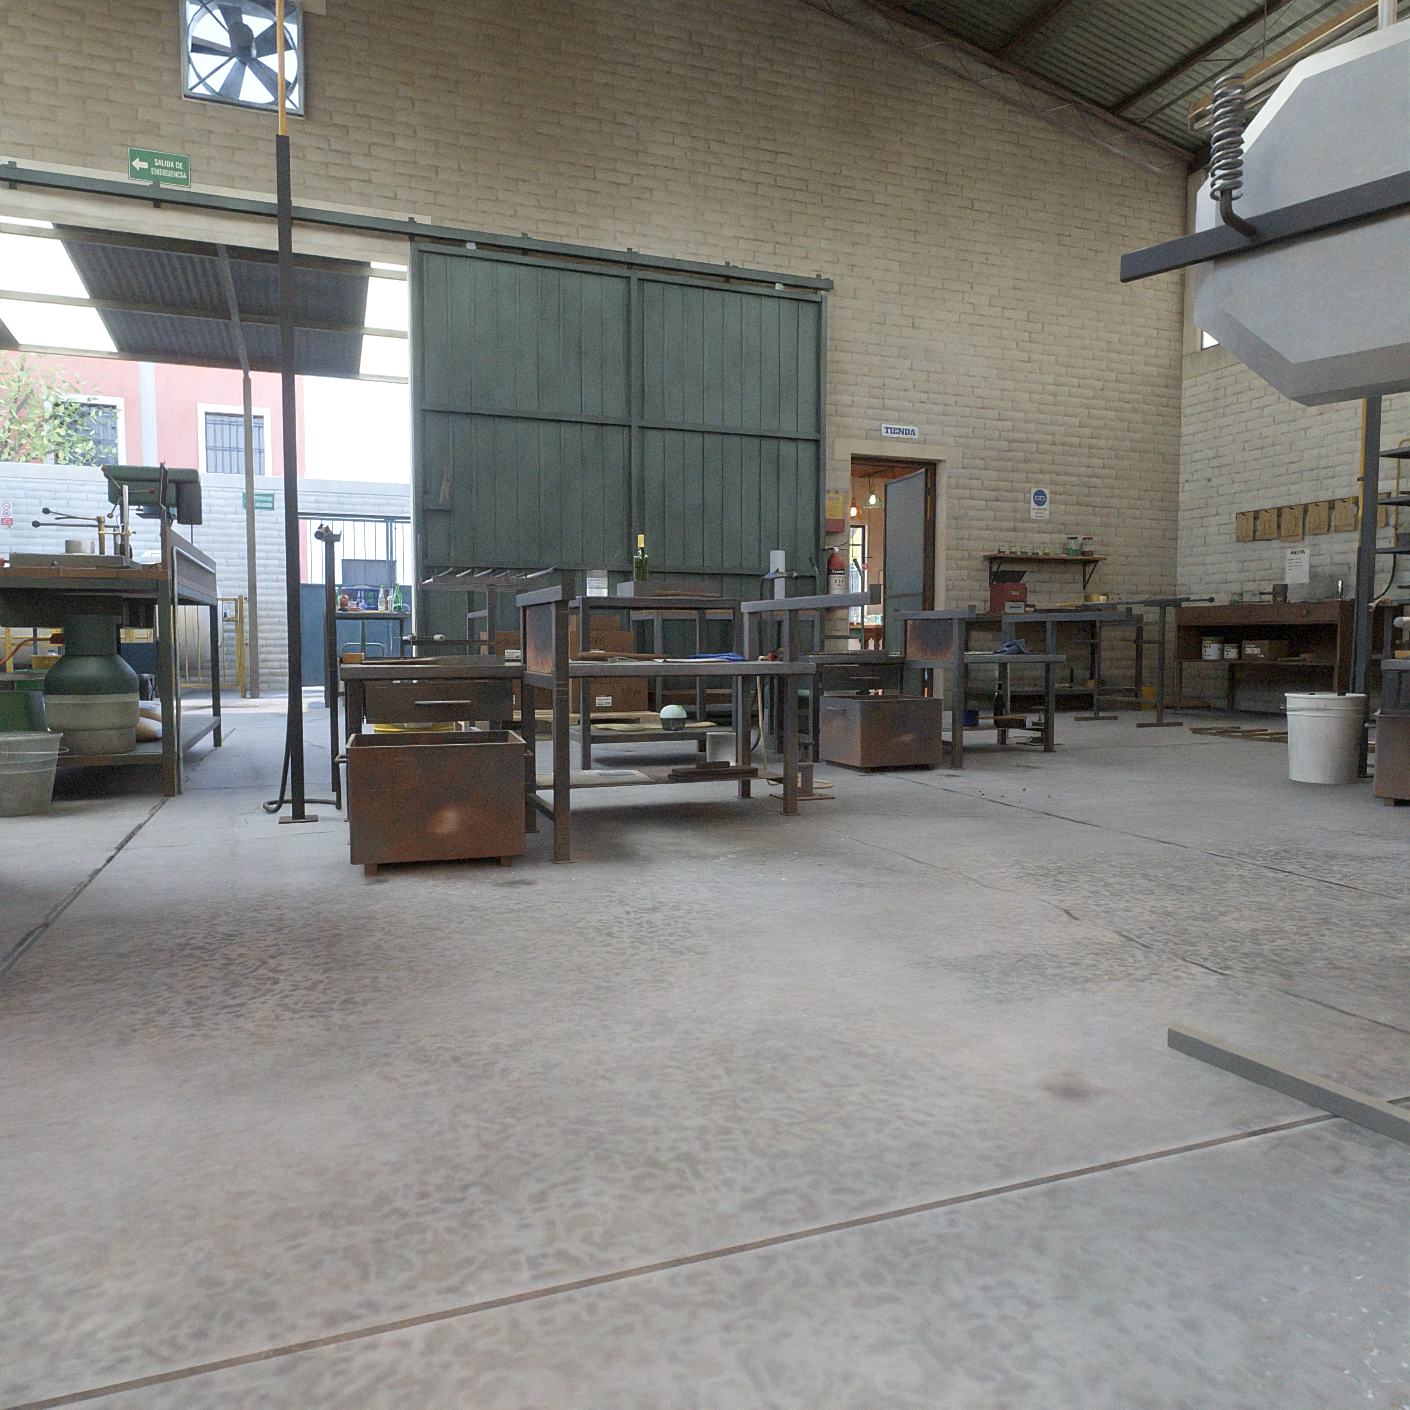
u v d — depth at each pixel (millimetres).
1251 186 915
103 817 3460
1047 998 1721
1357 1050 1503
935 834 3171
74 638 3809
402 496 12492
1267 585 8589
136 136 6383
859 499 13329
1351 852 2907
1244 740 6157
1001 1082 1394
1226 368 8935
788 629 3469
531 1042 1531
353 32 6784
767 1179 1143
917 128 8284
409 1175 1150
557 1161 1182
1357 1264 988
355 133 6821
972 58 8430
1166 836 3142
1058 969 1872
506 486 7191
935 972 1855
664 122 7551
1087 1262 991
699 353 7632
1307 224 872
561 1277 967
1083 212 8897
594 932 2106
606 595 4788
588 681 4719
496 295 7084
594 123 7371
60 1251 1007
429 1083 1389
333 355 10296
